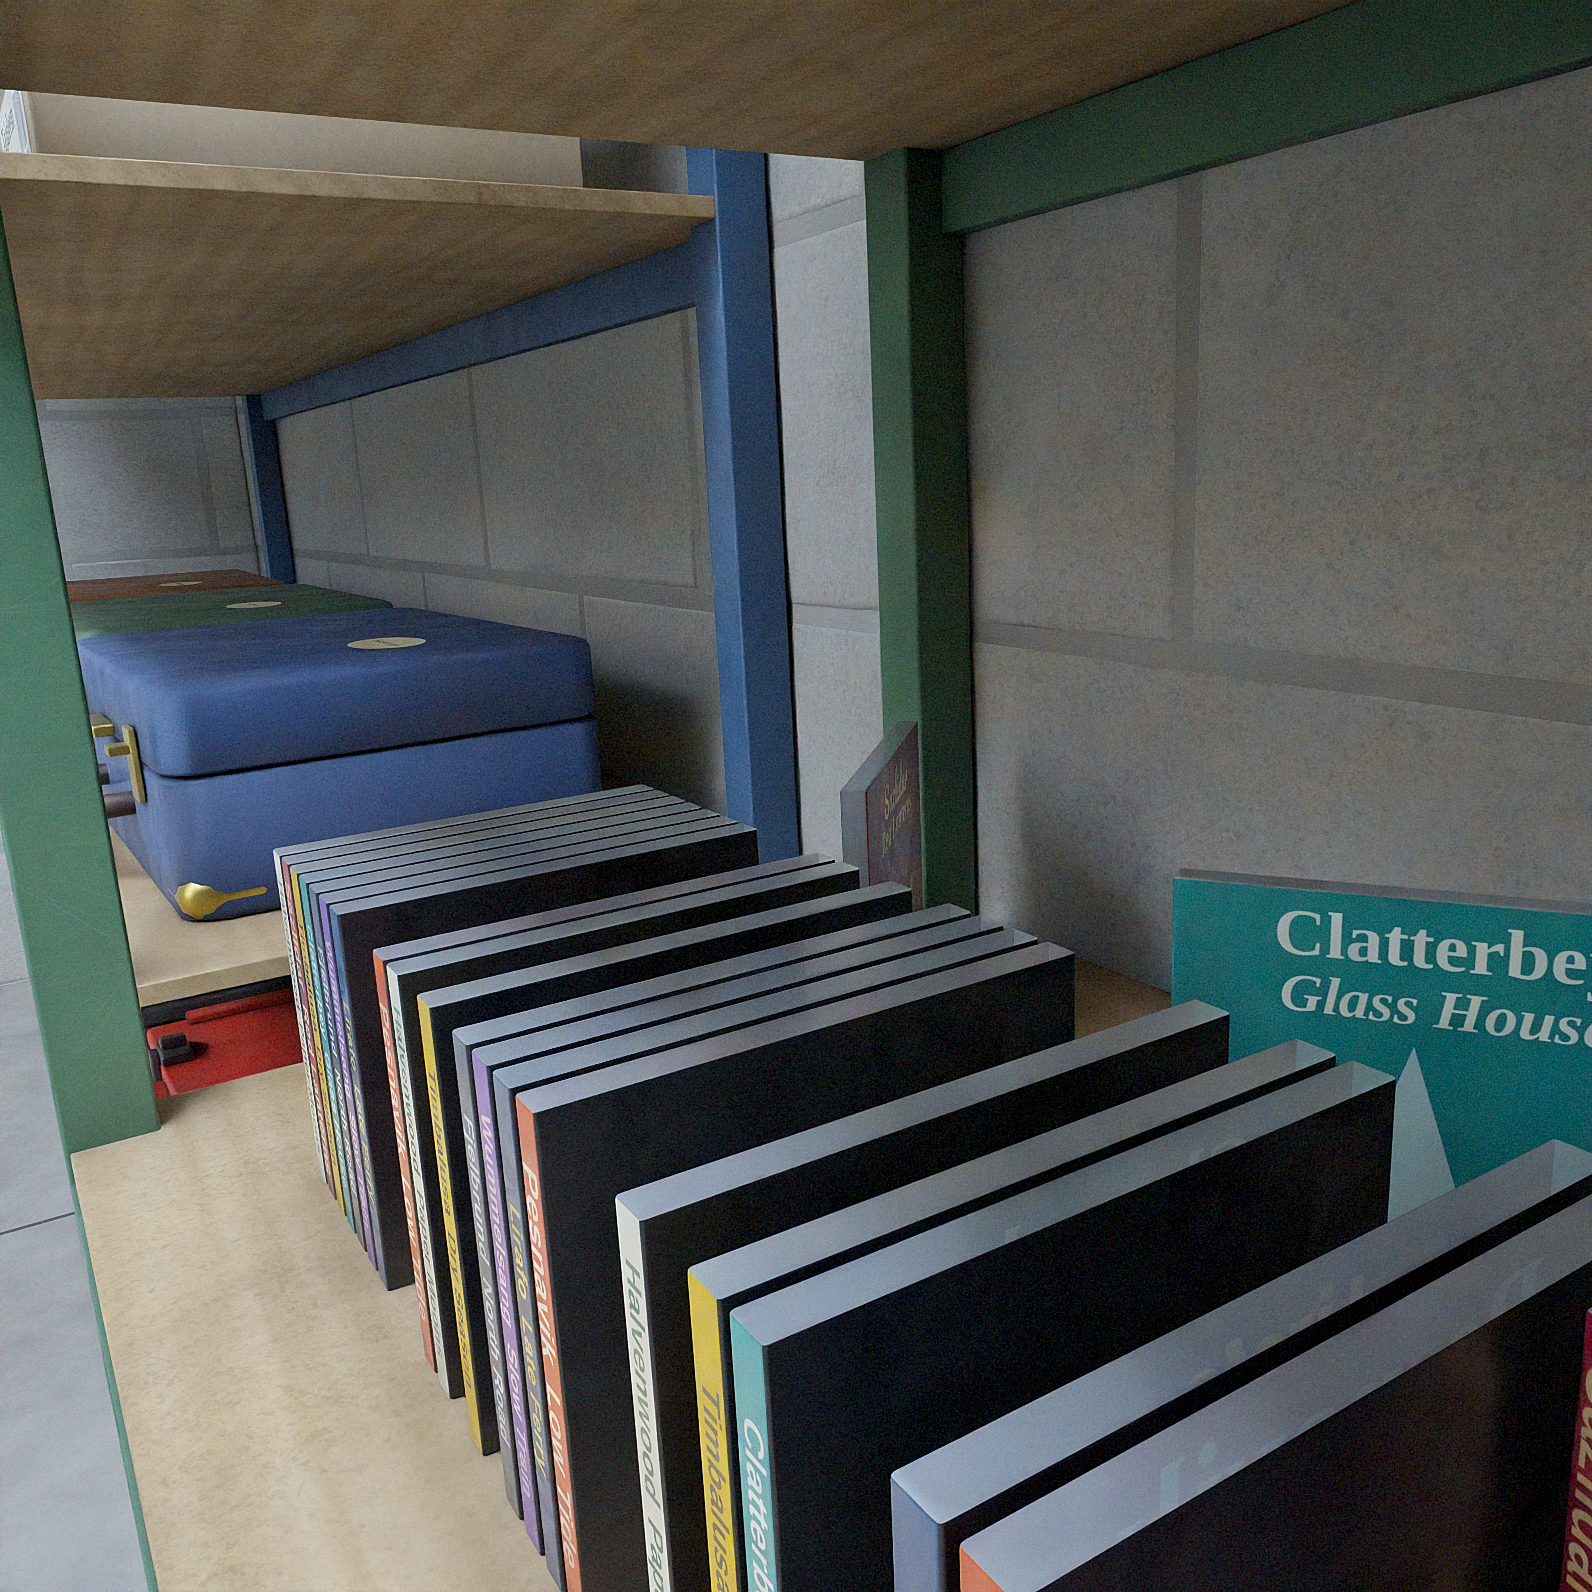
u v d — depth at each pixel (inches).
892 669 28.35
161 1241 18.20
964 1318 8.34
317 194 26.94
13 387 18.65
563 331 41.67
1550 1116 14.15
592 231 32.34
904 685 28.08
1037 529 26.09
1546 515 17.79
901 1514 6.50
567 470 44.91
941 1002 12.45
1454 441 18.69
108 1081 20.88
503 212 29.51
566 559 46.22
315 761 32.27
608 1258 11.06
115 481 86.69
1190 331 22.28
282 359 59.58
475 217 29.91
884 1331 8.01
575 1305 10.98
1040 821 27.43
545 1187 10.64
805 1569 8.01
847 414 30.82
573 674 35.47
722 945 14.26
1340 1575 7.10
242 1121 21.57
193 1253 17.88
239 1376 15.33
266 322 46.41
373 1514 13.17
